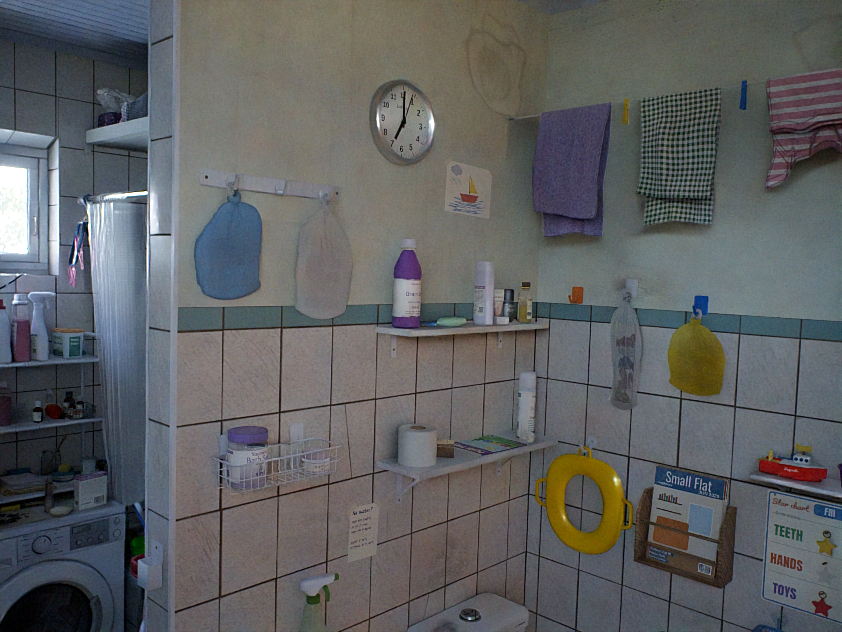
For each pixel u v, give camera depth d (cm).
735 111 203.6
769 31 196.9
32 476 295.5
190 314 158.5
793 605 195.4
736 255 204.4
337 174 184.9
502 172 232.7
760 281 200.2
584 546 234.1
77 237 312.1
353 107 187.0
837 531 187.6
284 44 170.9
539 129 223.4
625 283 228.1
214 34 158.0
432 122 203.5
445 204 214.3
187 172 155.7
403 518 211.1
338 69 182.7
